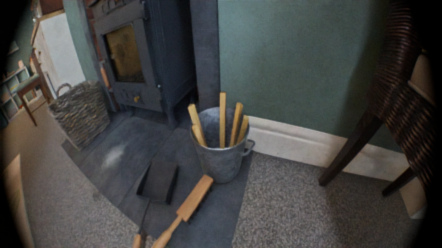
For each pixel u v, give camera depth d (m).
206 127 0.552
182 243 0.360
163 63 0.548
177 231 0.386
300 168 0.532
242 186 0.495
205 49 0.459
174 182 0.515
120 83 0.646
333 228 0.341
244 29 0.392
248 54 0.431
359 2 0.215
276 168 0.545
